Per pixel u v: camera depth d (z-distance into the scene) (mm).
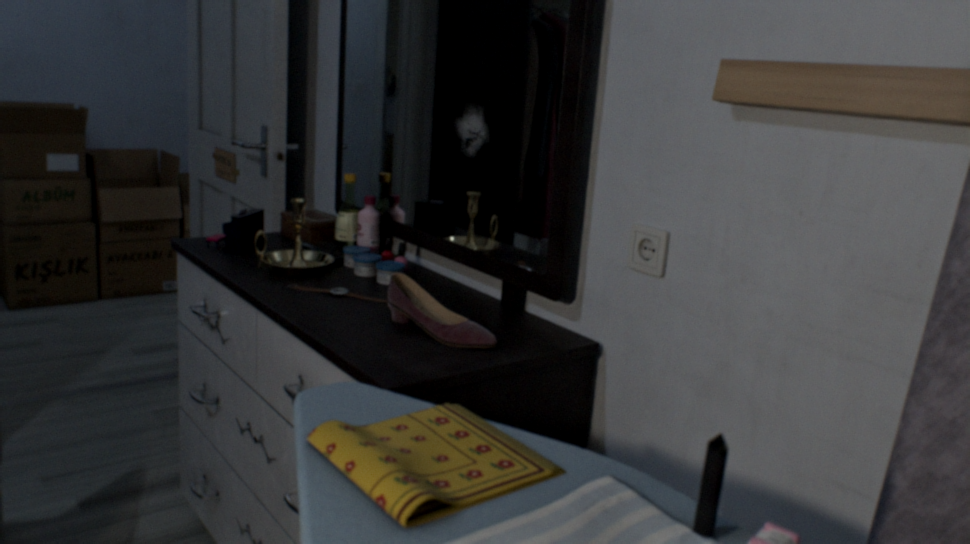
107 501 2250
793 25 1147
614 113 1436
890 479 899
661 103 1349
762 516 1256
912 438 878
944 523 845
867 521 1119
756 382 1245
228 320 1770
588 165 1499
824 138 1124
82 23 3990
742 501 1284
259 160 2346
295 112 2501
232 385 1784
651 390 1419
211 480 1960
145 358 3292
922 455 867
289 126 2545
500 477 798
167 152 4217
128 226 3983
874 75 1021
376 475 757
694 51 1287
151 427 2704
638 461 1458
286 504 1588
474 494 764
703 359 1323
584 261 1528
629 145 1414
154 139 4325
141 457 2503
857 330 1108
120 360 3251
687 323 1343
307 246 2005
